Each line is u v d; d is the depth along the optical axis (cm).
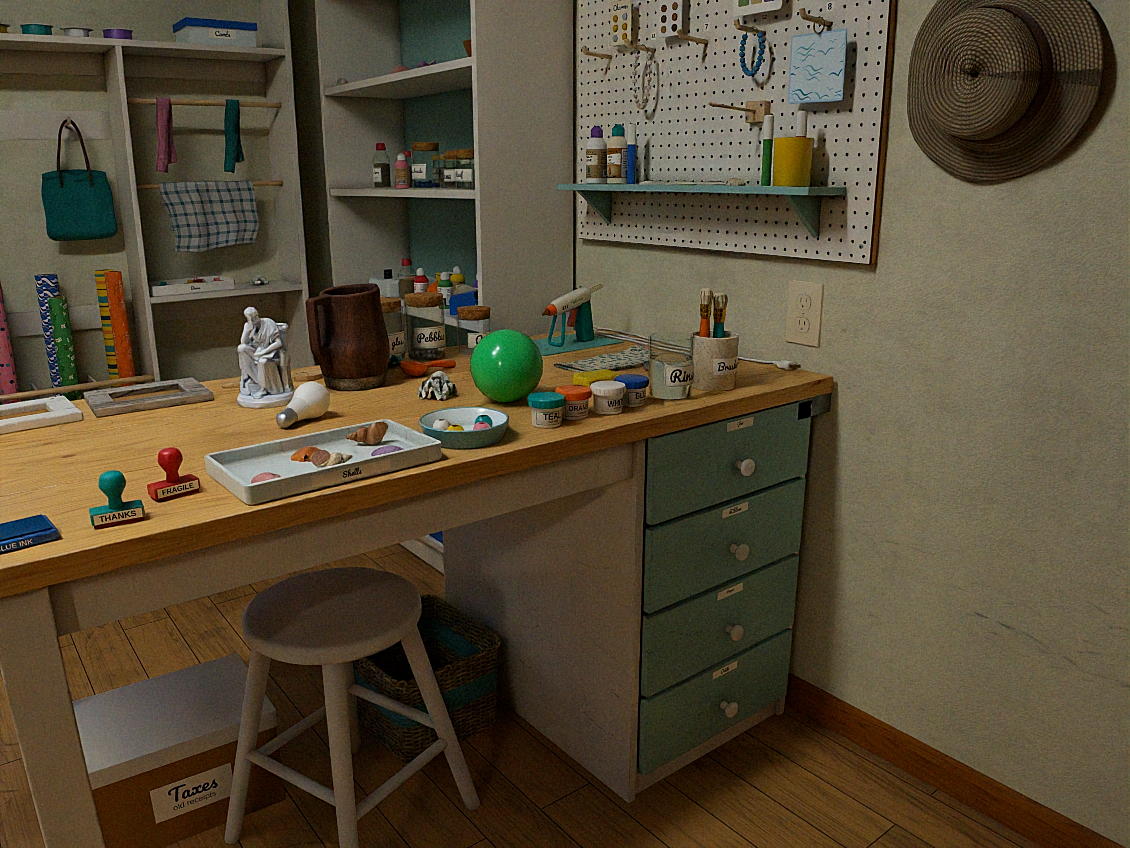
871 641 169.6
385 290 255.3
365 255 278.1
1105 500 129.6
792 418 160.8
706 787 163.3
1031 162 128.5
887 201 150.2
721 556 156.6
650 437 139.4
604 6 194.0
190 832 149.1
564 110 208.7
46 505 99.1
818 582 177.8
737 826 153.0
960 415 146.6
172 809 146.1
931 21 134.6
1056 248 129.0
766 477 159.8
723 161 175.1
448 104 252.7
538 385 157.0
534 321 217.4
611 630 153.7
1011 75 119.0
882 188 150.5
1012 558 143.4
